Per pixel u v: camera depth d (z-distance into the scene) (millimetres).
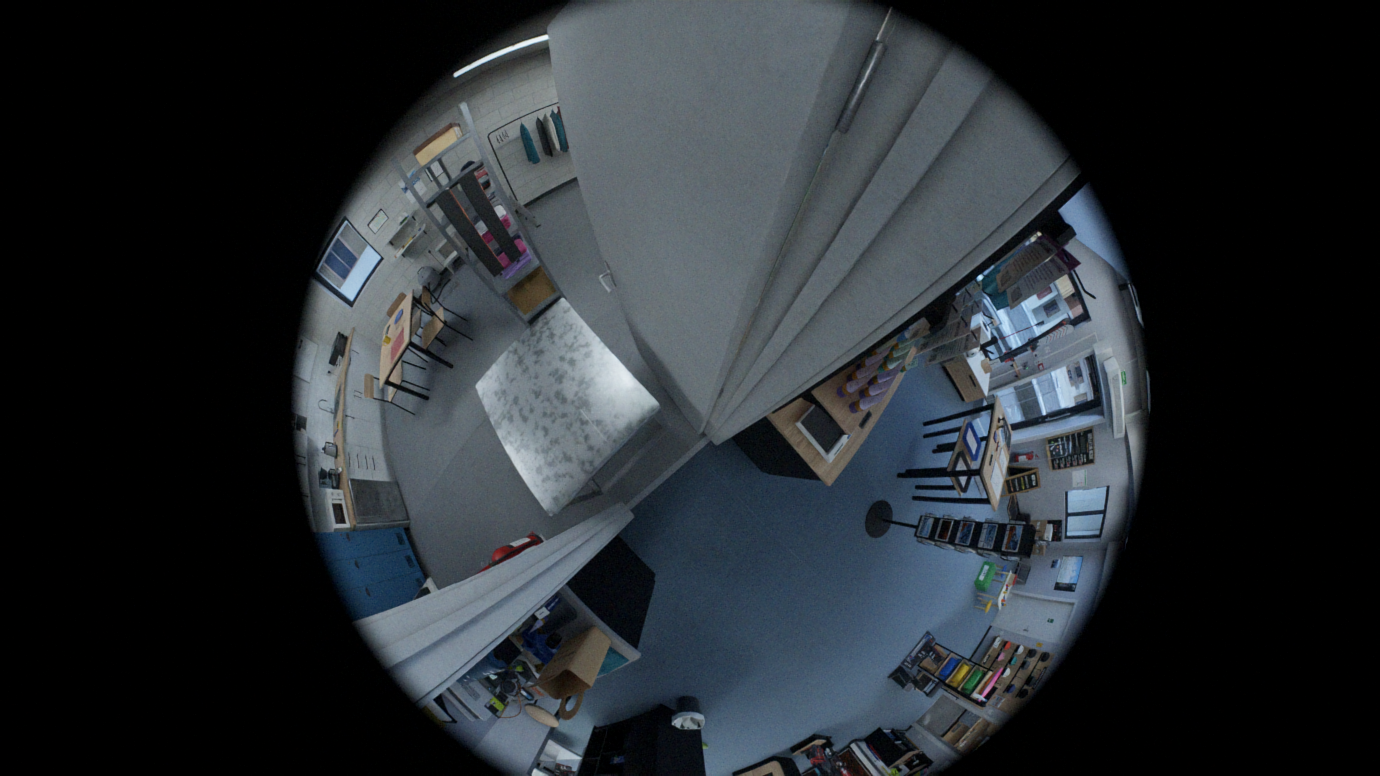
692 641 1345
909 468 1975
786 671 1301
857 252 163
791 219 188
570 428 935
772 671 1296
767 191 152
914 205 100
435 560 995
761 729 980
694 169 186
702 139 145
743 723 1017
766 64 51
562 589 663
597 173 358
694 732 816
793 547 1665
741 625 1434
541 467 881
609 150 258
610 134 218
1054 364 1018
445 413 1461
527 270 1376
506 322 1805
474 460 1438
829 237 182
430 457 1303
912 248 127
